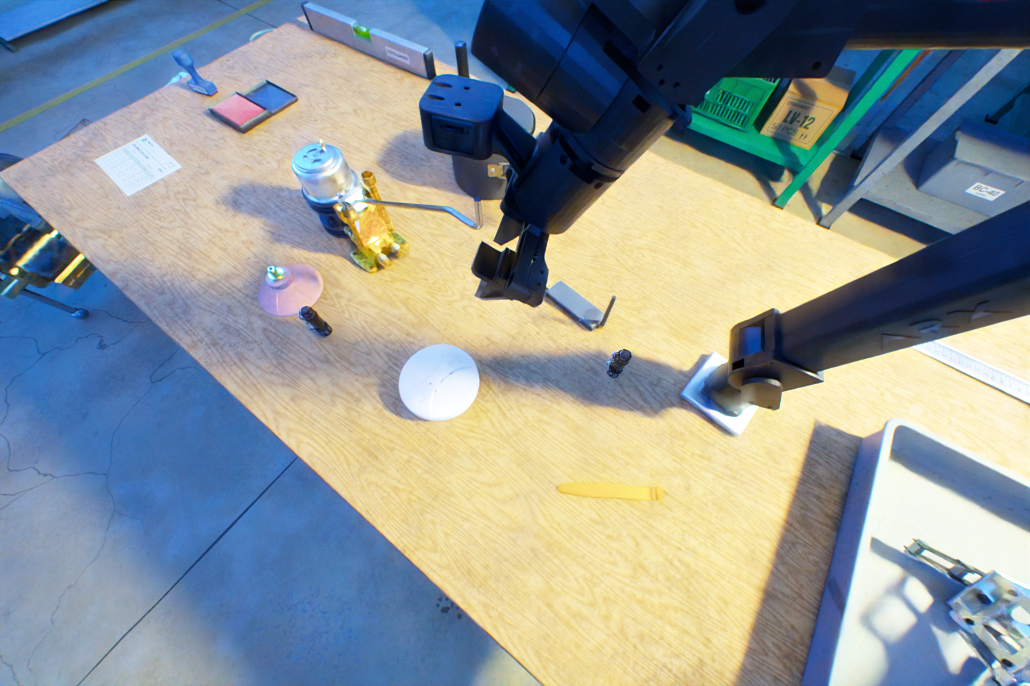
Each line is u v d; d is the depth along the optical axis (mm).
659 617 375
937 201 1553
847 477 433
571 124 196
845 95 1550
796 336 316
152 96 772
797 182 1641
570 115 190
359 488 431
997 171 1393
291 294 527
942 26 127
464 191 643
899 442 430
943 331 246
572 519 415
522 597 384
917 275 243
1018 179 1378
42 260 1305
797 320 321
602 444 452
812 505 420
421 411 445
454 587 388
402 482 434
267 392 484
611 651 364
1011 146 1447
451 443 453
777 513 417
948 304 227
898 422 411
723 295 545
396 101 758
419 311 537
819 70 144
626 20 154
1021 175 1376
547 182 229
